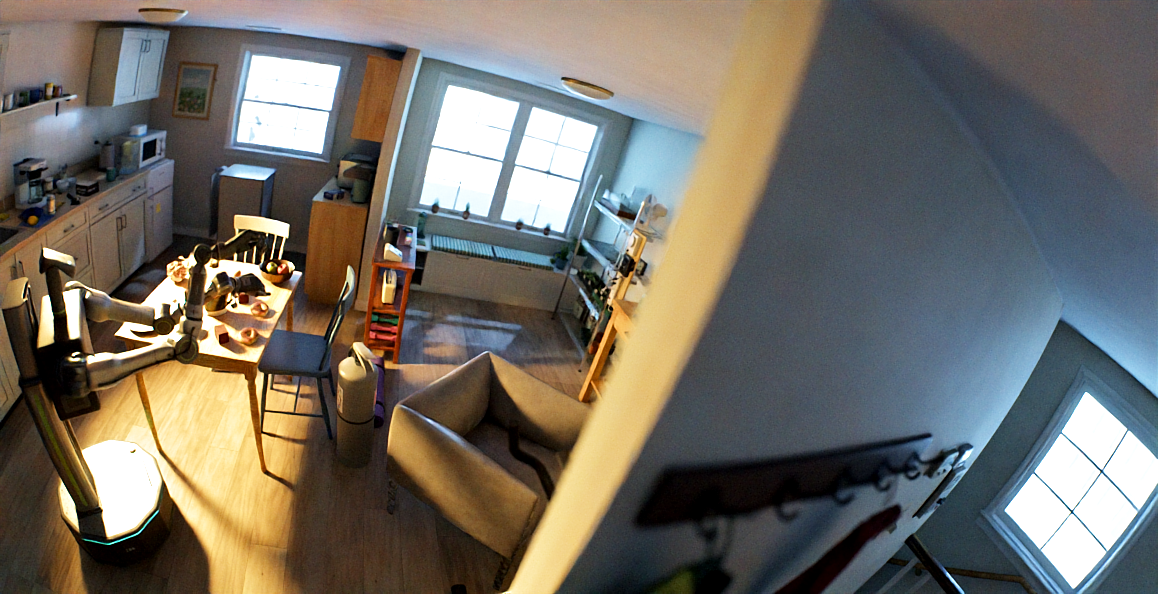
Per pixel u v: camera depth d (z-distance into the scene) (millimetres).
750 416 485
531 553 657
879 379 560
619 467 471
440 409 1832
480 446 1958
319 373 2061
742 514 452
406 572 1709
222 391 2167
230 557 1369
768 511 644
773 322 420
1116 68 95
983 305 609
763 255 375
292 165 3654
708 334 399
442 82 3738
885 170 373
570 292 4679
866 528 620
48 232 1357
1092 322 837
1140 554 596
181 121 3019
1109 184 206
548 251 4902
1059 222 413
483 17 1003
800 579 711
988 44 200
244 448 1913
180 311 1359
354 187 3182
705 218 400
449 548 1913
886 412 628
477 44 1683
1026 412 1604
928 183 404
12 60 824
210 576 1240
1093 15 82
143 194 2482
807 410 524
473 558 1907
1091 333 1029
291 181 3720
